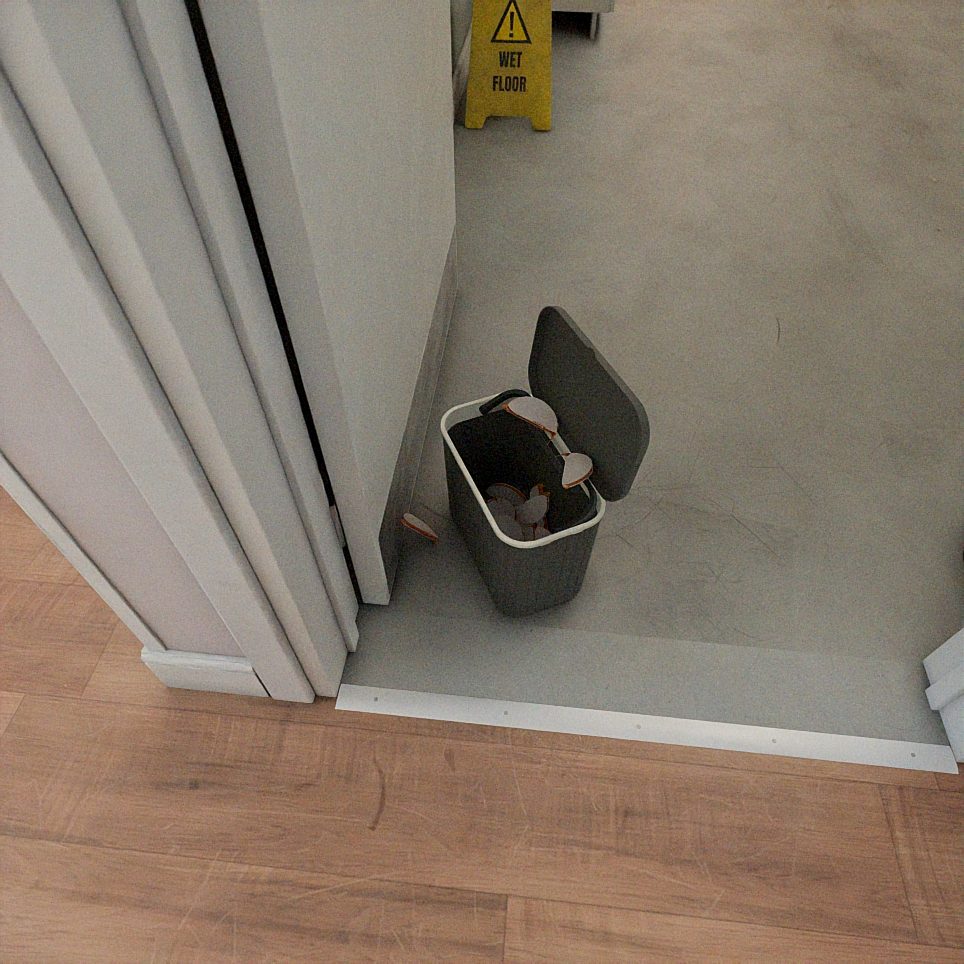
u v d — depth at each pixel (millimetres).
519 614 1092
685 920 848
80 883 867
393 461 1057
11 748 974
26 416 578
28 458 626
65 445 604
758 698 1032
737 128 2318
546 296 1687
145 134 424
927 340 1591
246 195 803
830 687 1045
